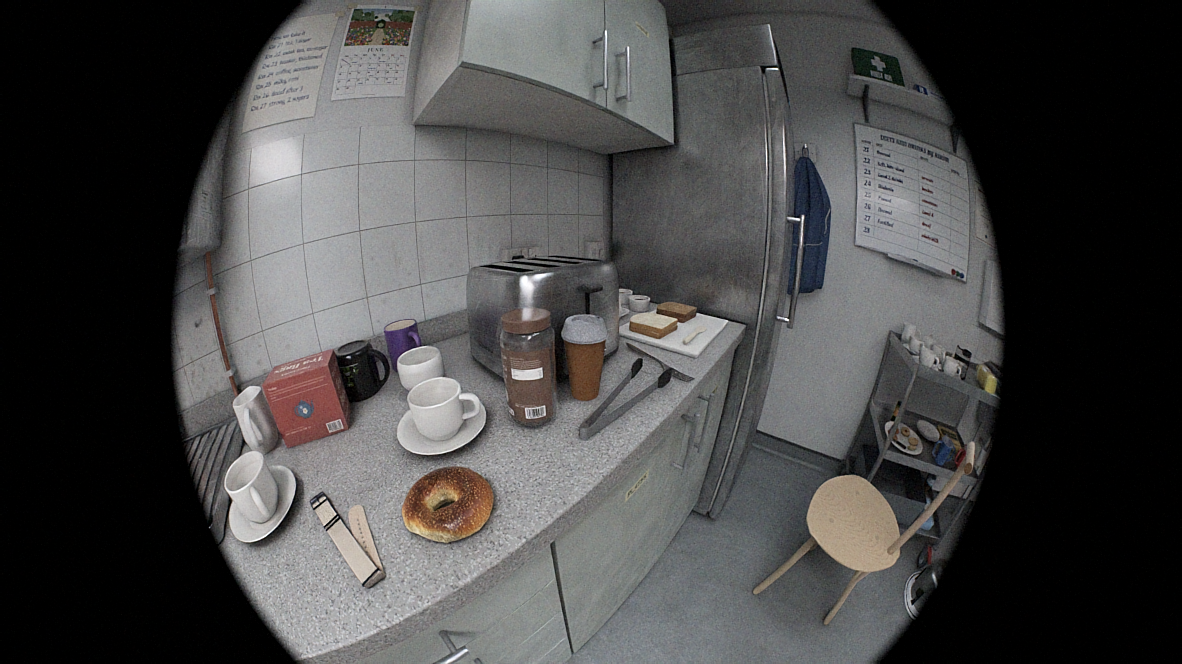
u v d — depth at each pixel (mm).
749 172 721
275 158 278
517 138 757
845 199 930
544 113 602
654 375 558
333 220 444
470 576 195
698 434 746
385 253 567
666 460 576
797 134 1000
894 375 889
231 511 105
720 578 851
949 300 571
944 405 625
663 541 831
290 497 186
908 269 751
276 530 146
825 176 971
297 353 427
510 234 832
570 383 484
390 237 567
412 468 310
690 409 618
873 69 471
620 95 603
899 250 765
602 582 505
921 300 717
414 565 191
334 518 198
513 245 850
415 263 634
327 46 252
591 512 377
